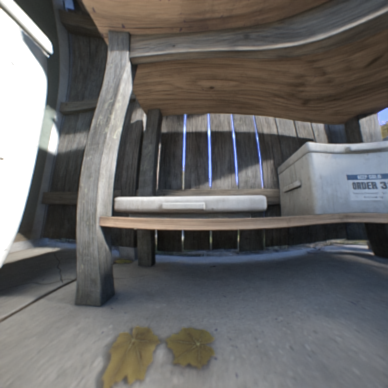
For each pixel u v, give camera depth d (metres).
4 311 0.331
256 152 0.943
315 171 0.440
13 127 0.384
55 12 1.149
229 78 0.621
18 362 0.226
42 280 0.436
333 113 0.778
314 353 0.213
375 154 0.431
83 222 0.338
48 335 0.250
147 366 0.188
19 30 0.441
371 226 0.733
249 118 0.982
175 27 0.422
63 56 1.119
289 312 0.292
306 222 0.325
